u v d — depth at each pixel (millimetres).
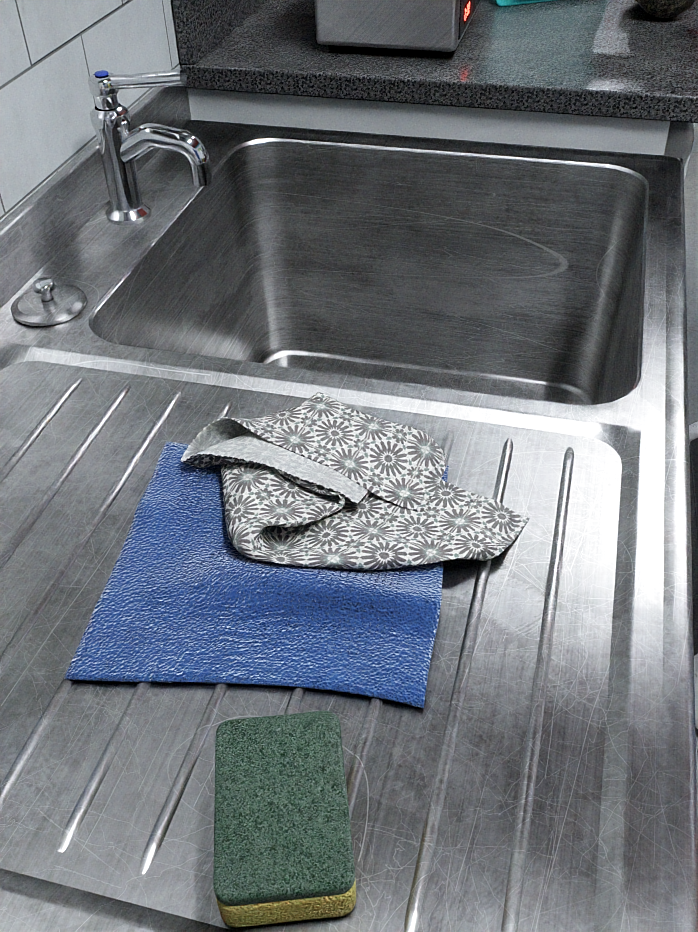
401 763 501
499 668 546
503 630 567
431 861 460
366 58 1162
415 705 524
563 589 590
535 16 1273
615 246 1094
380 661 545
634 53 1149
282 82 1145
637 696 522
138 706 532
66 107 934
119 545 630
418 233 1161
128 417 736
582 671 543
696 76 1083
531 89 1075
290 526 603
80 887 456
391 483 654
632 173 1037
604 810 477
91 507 659
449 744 506
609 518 637
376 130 1165
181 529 634
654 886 442
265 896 417
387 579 588
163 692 540
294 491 634
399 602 563
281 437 662
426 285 1203
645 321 808
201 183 929
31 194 898
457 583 597
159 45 1108
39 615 585
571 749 505
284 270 1242
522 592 589
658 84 1067
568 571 602
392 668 540
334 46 1181
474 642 559
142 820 481
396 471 661
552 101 1078
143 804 488
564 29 1227
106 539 635
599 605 580
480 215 1126
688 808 469
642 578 587
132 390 763
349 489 635
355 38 1152
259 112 1189
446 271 1184
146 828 478
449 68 1126
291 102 1170
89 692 541
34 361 798
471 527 621
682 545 605
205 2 1162
